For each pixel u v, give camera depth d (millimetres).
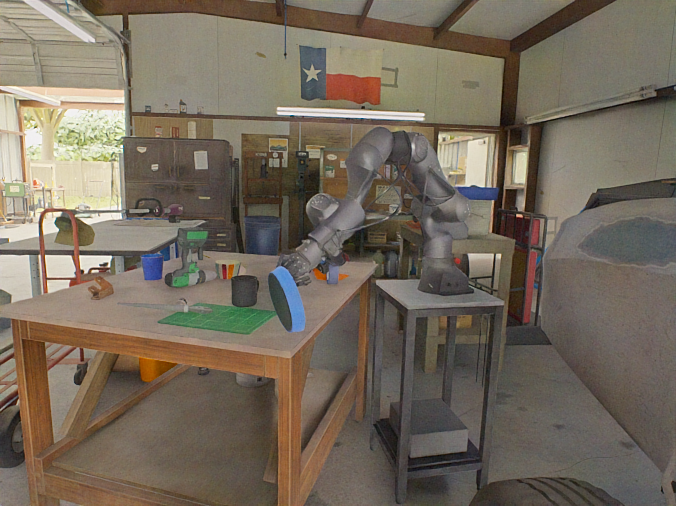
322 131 7294
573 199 6078
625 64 5108
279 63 7256
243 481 1461
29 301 1463
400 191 4966
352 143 7371
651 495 1758
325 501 1694
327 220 1285
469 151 8751
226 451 1620
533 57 7121
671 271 769
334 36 7272
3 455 1729
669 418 771
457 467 1717
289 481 1236
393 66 7444
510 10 6218
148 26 6971
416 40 7306
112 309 1404
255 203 6963
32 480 1515
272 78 7282
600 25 5537
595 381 981
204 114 7067
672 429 765
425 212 1725
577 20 5931
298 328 1137
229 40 7118
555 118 6162
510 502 841
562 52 6345
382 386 2661
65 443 1584
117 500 1420
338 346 3280
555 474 1882
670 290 771
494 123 7764
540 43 6923
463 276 1746
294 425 1241
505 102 7615
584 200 5846
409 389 1614
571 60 6136
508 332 3354
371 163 1396
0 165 10615
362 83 7361
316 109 7049
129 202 5089
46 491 1504
